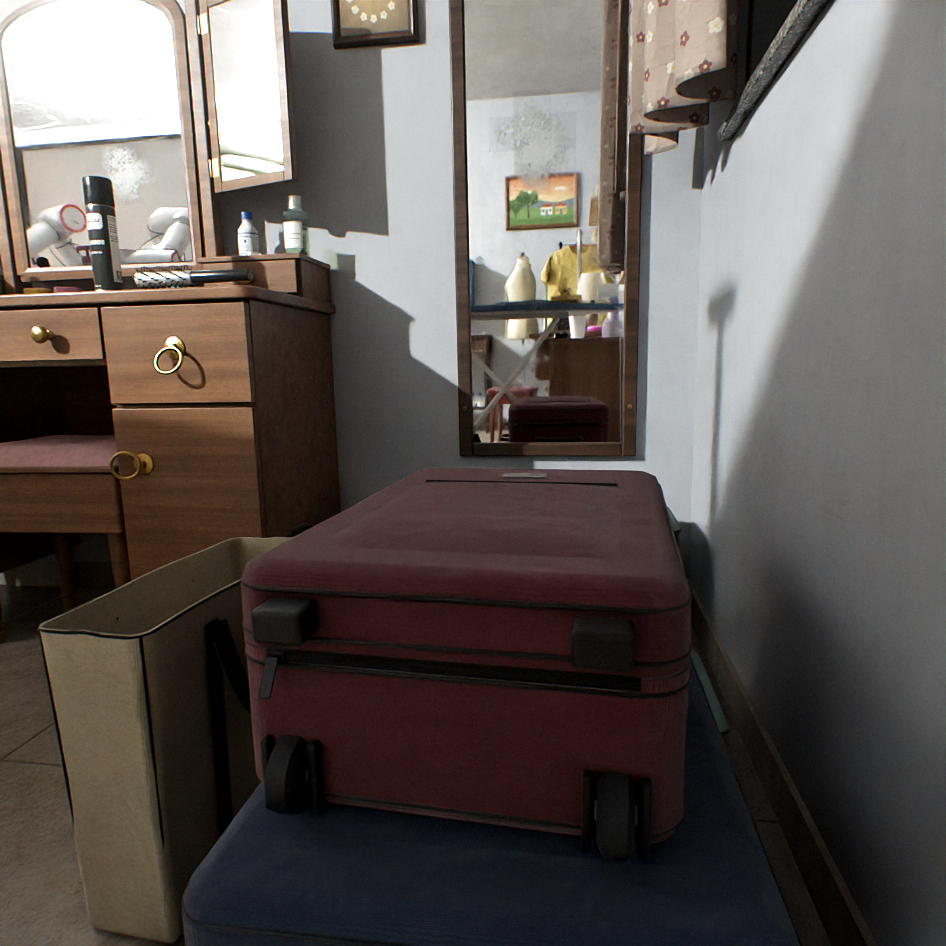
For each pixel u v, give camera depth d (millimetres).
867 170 643
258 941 451
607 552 518
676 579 466
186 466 1308
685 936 421
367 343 1667
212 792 765
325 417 1631
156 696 665
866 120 646
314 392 1561
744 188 1117
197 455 1300
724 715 1104
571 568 484
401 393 1676
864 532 645
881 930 605
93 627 741
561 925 432
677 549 582
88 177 1261
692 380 1566
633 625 444
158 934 709
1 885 804
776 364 933
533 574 475
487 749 489
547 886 462
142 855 697
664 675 453
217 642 748
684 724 473
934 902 517
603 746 468
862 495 650
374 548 548
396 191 1594
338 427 1716
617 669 424
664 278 1537
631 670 453
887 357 600
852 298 676
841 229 706
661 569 477
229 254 1682
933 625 520
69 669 666
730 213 1218
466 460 1680
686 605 456
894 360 586
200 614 728
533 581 469
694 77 1104
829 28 742
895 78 587
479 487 750
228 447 1287
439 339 1639
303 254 1474
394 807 518
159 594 845
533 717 477
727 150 1245
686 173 1492
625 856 448
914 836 548
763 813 902
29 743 1109
